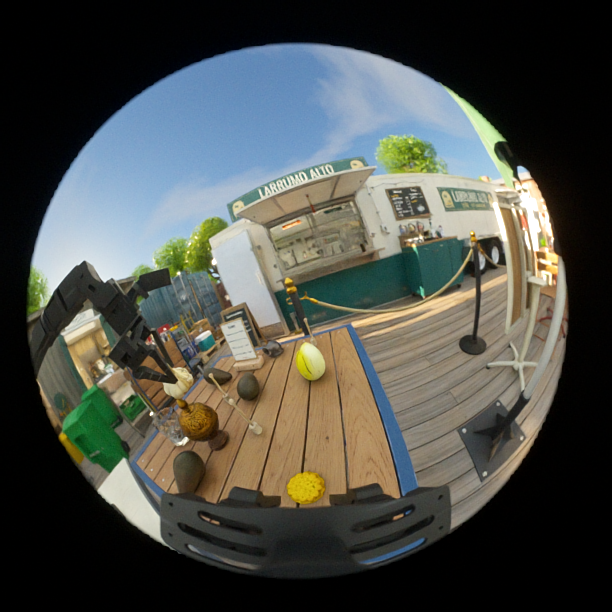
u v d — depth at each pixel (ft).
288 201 5.101
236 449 0.742
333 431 0.737
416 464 1.224
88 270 0.220
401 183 5.474
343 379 1.142
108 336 5.692
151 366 2.029
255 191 6.853
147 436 2.933
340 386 1.083
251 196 6.973
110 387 2.478
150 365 1.994
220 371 1.625
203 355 8.983
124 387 8.442
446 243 4.939
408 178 5.240
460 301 4.639
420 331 4.516
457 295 5.157
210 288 20.330
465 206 4.703
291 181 6.487
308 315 8.670
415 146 12.587
